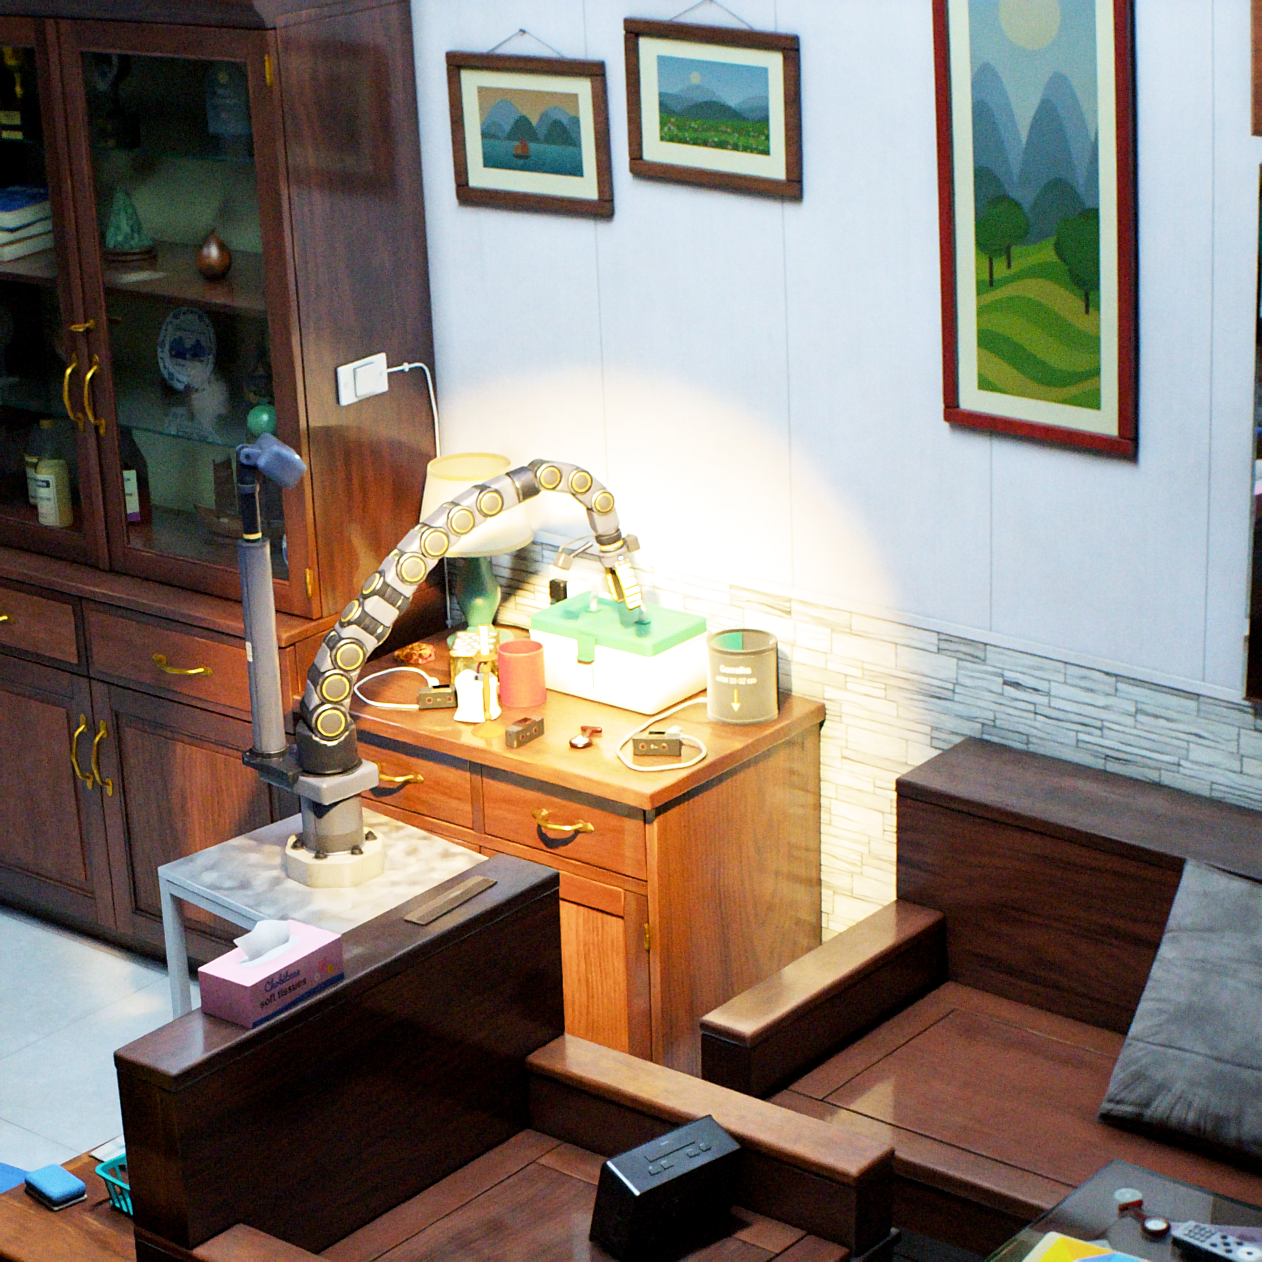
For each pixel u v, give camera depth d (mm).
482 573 5599
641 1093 4544
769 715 5241
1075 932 4833
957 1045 4852
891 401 4979
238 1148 4265
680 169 5076
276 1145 4321
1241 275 4428
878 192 4838
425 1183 4586
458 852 5206
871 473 5064
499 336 5531
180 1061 4158
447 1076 4557
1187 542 4676
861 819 5354
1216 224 4425
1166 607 4749
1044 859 4825
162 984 6175
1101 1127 4580
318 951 4291
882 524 5087
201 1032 4230
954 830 4933
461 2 5291
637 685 5300
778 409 5151
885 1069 4801
